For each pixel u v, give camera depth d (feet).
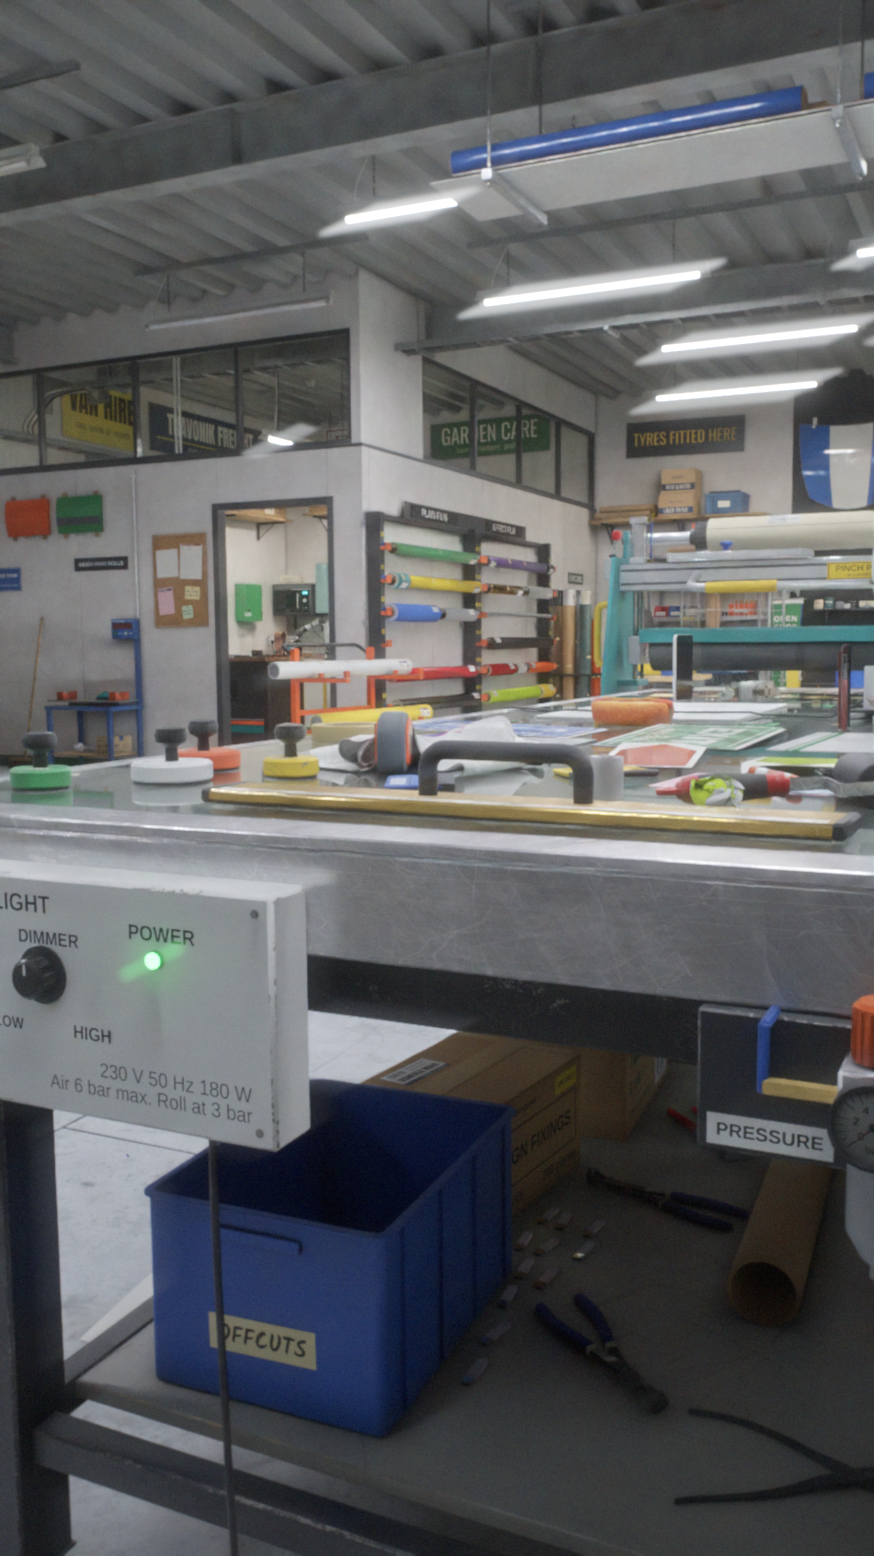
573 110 18.797
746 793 3.852
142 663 34.421
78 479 34.713
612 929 3.011
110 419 42.727
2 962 3.614
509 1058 6.389
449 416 49.236
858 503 42.926
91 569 34.818
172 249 28.534
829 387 43.203
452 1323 4.798
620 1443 4.260
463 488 36.390
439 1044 6.617
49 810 3.899
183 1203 4.482
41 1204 4.483
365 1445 4.261
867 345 39.362
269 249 28.429
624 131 15.556
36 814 3.809
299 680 26.100
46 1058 3.580
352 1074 10.266
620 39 18.280
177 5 18.046
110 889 3.419
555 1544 3.863
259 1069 3.269
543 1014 3.468
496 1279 5.231
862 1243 5.653
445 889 3.190
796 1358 4.754
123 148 22.090
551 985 3.449
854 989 2.785
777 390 43.937
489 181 16.156
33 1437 4.471
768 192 25.604
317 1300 4.324
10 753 36.767
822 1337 4.896
